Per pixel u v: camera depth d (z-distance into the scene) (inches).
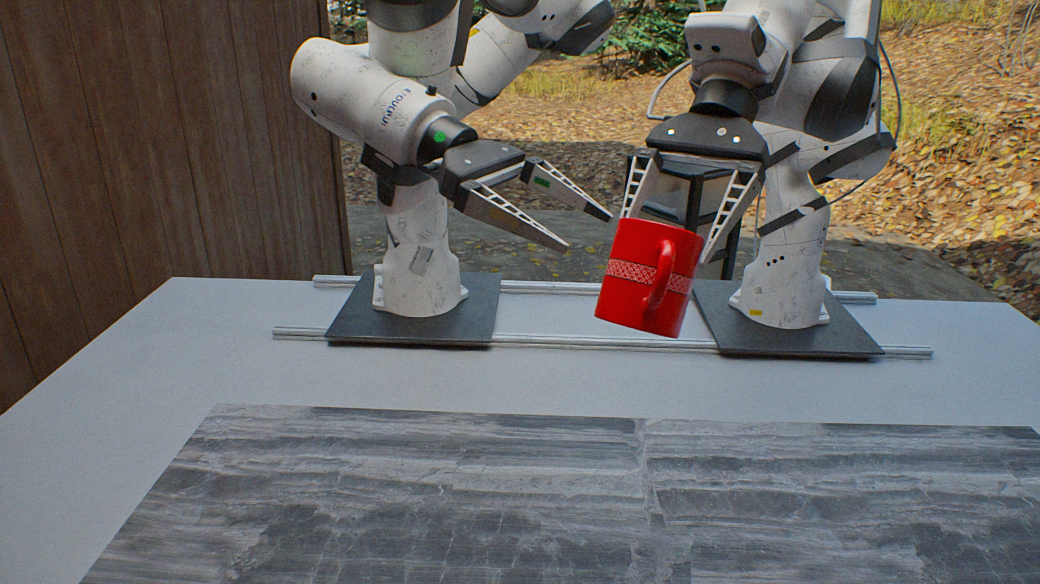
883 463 34.48
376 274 49.58
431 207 44.28
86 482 31.93
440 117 24.55
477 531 29.77
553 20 33.27
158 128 62.59
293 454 34.34
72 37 49.77
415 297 46.57
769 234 45.48
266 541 28.82
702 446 35.69
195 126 69.54
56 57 48.10
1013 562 28.13
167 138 64.27
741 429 37.13
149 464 33.37
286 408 38.07
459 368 42.78
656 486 32.73
